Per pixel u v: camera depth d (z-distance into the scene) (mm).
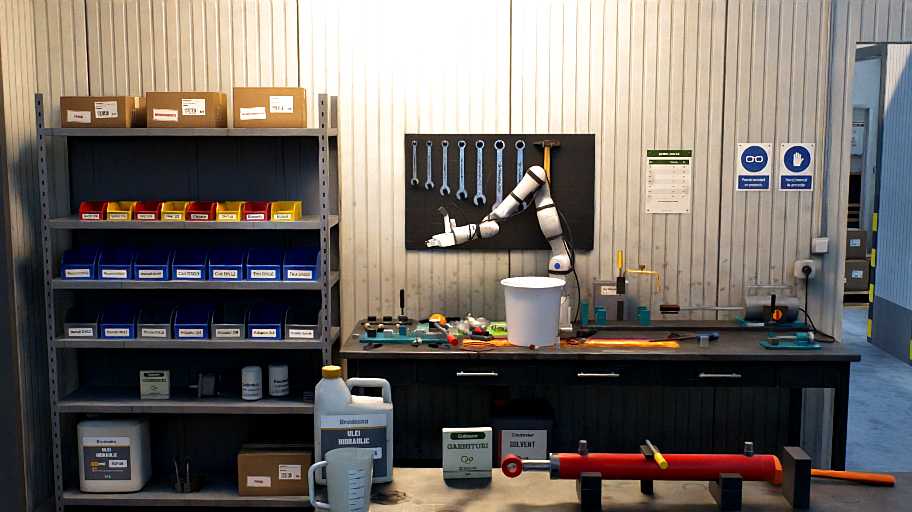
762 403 4924
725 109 4750
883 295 8269
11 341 4555
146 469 4819
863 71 13113
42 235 4504
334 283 4676
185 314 4755
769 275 4844
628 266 4854
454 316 4904
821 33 4696
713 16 4698
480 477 2691
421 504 2502
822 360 4161
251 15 4745
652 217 4822
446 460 2678
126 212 4516
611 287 4783
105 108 4478
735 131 4762
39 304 4849
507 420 4481
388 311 4909
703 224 4821
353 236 4866
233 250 4765
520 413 4522
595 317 4735
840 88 4726
